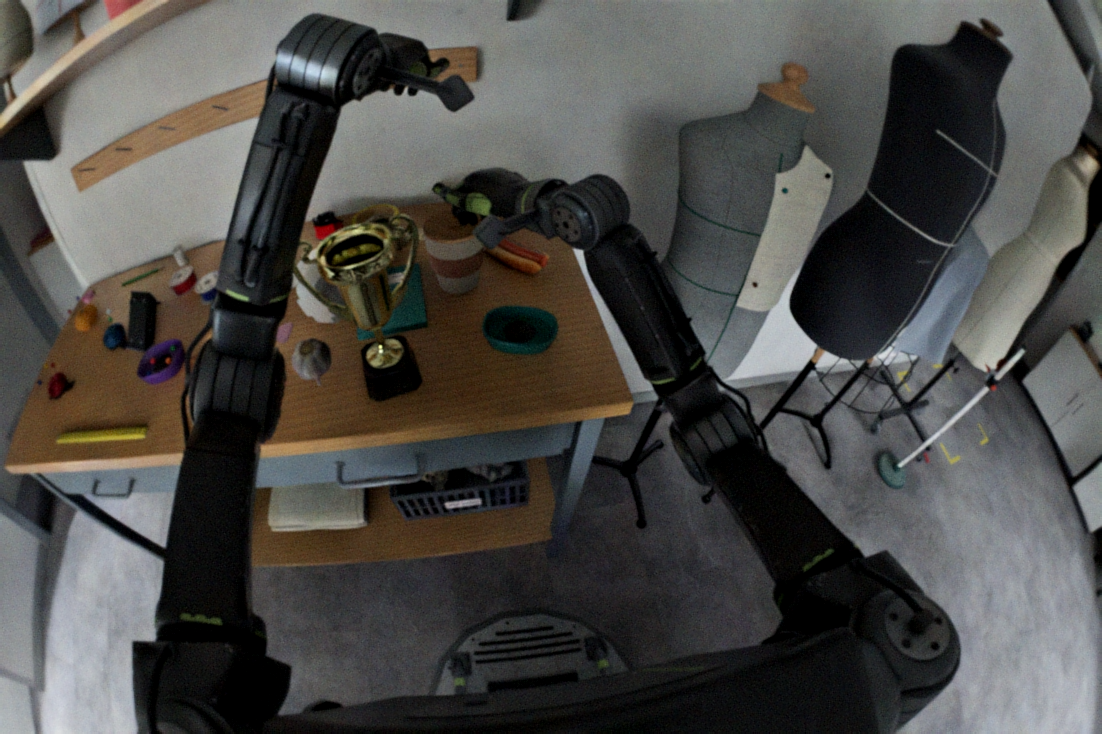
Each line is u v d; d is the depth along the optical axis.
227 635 0.166
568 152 0.804
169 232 0.641
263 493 1.024
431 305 0.618
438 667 0.820
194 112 0.467
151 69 0.357
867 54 0.632
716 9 0.570
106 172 0.439
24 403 0.804
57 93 0.228
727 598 1.207
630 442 1.553
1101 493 1.151
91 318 0.509
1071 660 0.722
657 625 1.147
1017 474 1.590
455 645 0.859
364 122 0.643
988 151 0.412
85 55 0.160
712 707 0.130
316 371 0.455
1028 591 1.104
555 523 0.980
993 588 1.155
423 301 0.605
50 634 0.553
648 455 1.461
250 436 0.271
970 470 1.590
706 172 0.553
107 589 0.829
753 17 0.582
